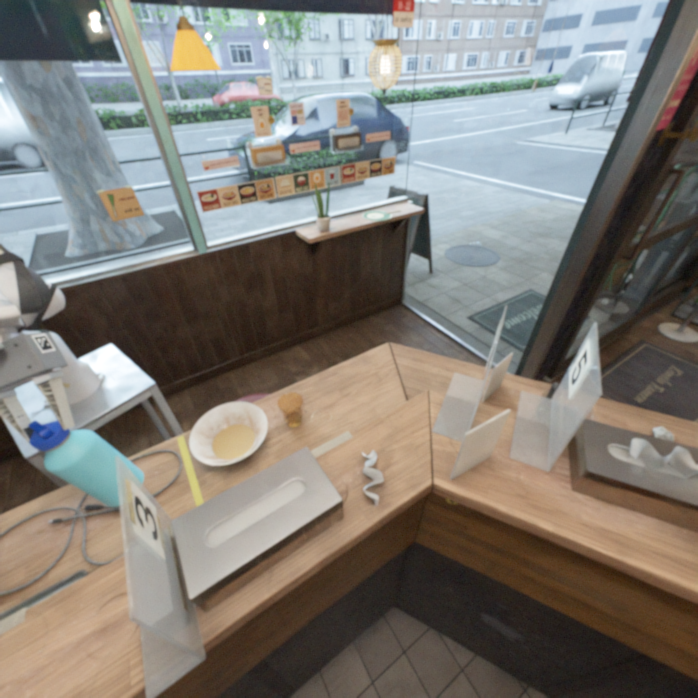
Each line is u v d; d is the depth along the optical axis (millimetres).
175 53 1212
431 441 716
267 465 907
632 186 1519
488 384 998
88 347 1913
